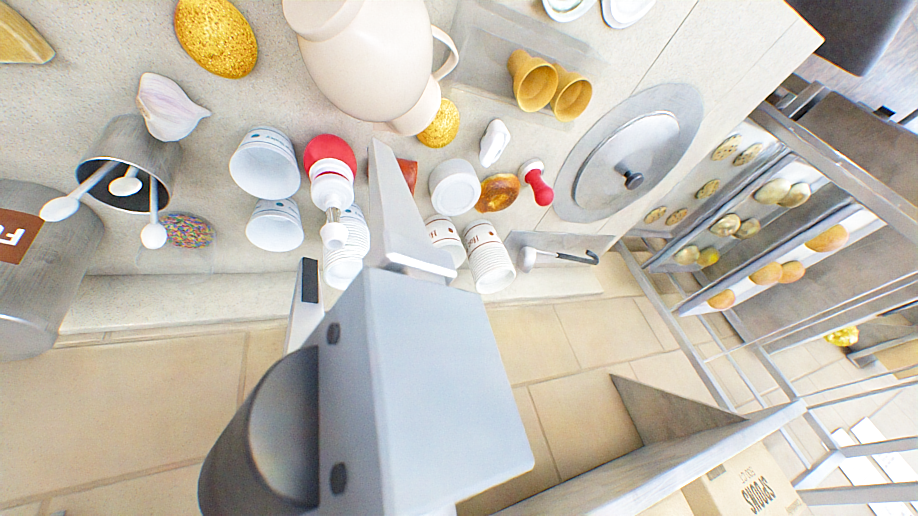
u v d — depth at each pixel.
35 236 0.373
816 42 0.582
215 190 0.475
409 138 0.499
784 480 0.548
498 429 0.083
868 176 0.842
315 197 0.410
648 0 0.427
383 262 0.095
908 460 1.172
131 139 0.349
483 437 0.078
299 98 0.408
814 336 1.030
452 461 0.068
